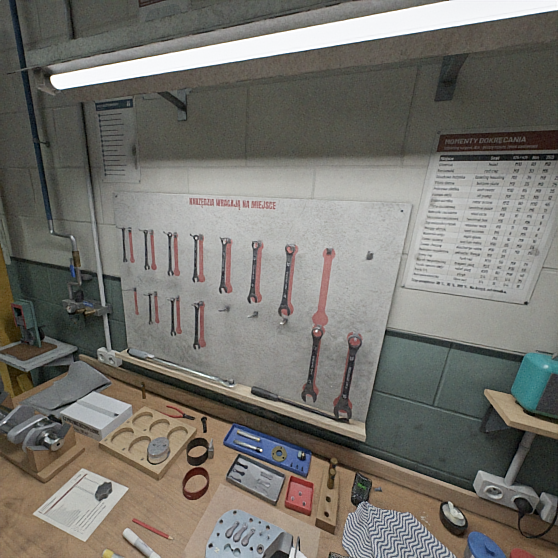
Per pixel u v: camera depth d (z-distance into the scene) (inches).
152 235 40.31
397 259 28.50
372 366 32.53
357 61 18.07
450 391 30.49
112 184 41.71
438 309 28.83
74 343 56.78
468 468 31.93
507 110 22.94
